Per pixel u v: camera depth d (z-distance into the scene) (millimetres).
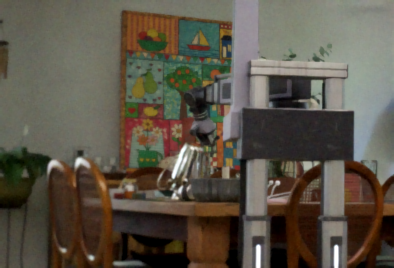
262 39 6892
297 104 3134
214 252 3359
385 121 7407
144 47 6335
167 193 4864
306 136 2960
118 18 6313
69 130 6056
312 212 3547
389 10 7539
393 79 7490
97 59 6206
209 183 3614
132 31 6308
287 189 4271
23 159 5246
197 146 4057
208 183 3617
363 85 7330
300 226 3399
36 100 5959
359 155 7244
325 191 2984
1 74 5853
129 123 6186
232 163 6541
